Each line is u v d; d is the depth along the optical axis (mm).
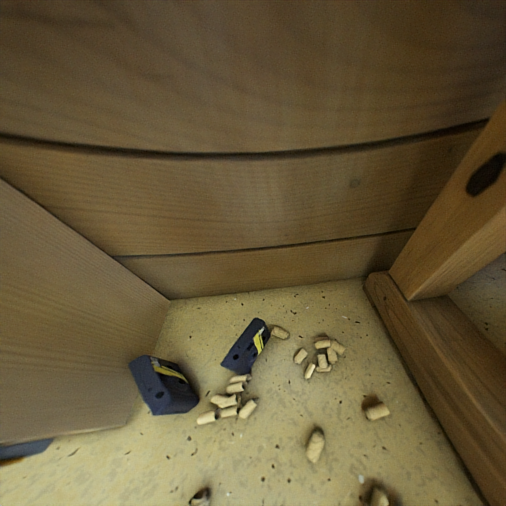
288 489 216
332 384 283
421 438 243
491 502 201
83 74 160
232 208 242
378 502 200
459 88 197
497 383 202
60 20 146
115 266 284
